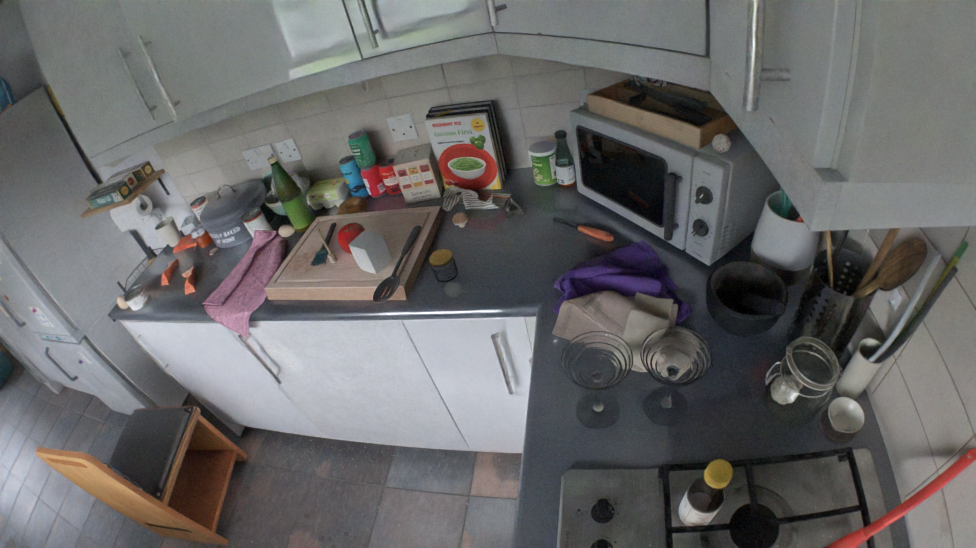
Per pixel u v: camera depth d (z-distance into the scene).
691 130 0.778
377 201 1.422
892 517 0.365
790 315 0.756
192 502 1.525
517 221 1.171
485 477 1.566
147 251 2.003
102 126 1.087
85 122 1.079
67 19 0.819
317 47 0.879
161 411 1.529
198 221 1.666
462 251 1.121
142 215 1.574
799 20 0.251
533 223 1.150
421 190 1.332
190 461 1.691
